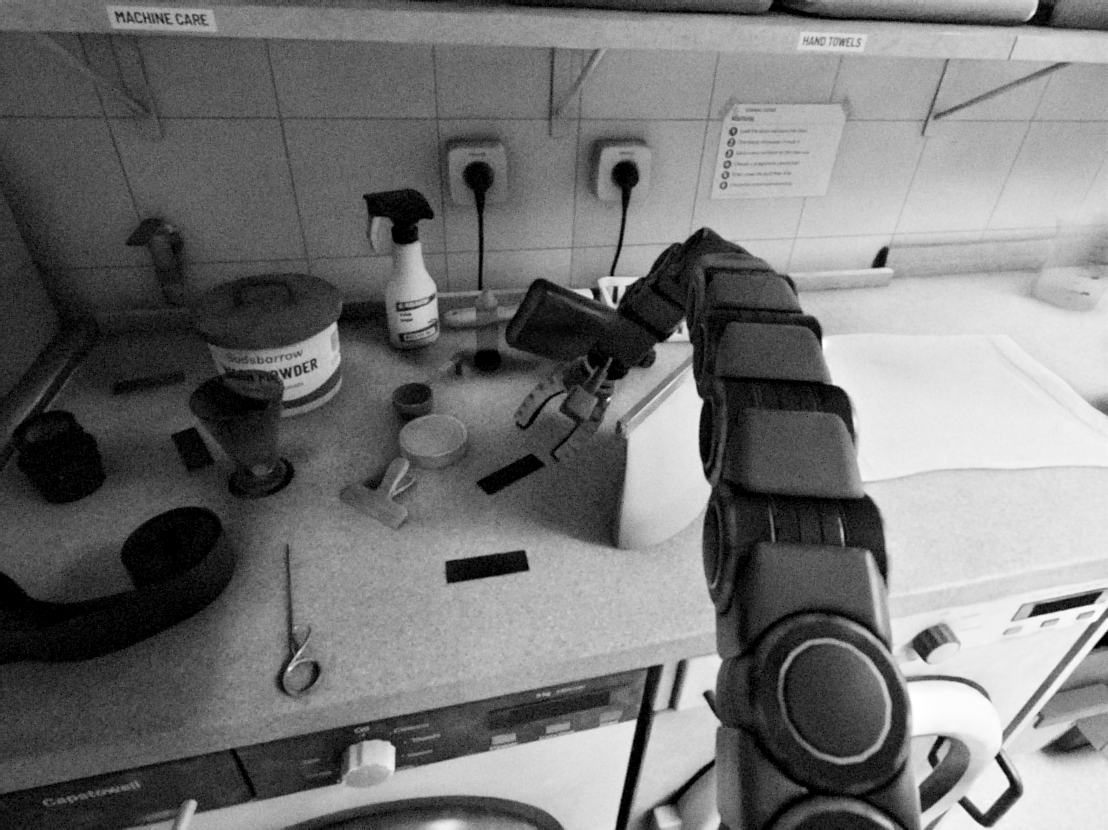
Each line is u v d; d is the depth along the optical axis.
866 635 0.227
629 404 0.835
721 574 0.254
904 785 0.209
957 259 1.222
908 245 1.191
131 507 0.644
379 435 0.756
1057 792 1.336
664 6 0.677
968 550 0.661
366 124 0.872
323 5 0.548
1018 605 0.750
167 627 0.537
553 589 0.593
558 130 0.932
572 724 0.662
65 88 0.774
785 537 0.248
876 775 0.207
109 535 0.614
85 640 0.501
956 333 1.045
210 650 0.525
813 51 0.650
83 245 0.873
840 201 1.114
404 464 0.673
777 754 0.210
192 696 0.493
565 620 0.567
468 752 0.644
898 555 0.650
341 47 0.816
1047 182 1.196
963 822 1.279
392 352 0.903
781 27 0.630
